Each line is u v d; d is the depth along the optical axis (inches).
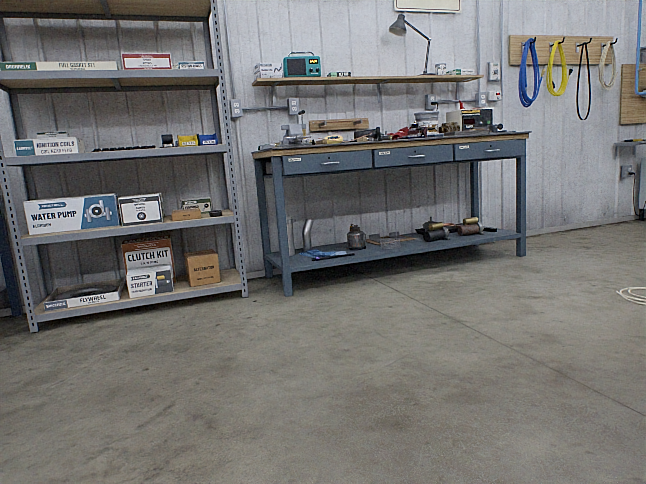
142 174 121.52
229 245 130.99
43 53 110.17
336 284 121.52
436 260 139.85
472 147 123.66
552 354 72.09
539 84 152.97
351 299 107.71
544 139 162.89
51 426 62.04
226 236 131.28
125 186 120.74
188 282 118.80
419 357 74.55
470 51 148.89
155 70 101.40
